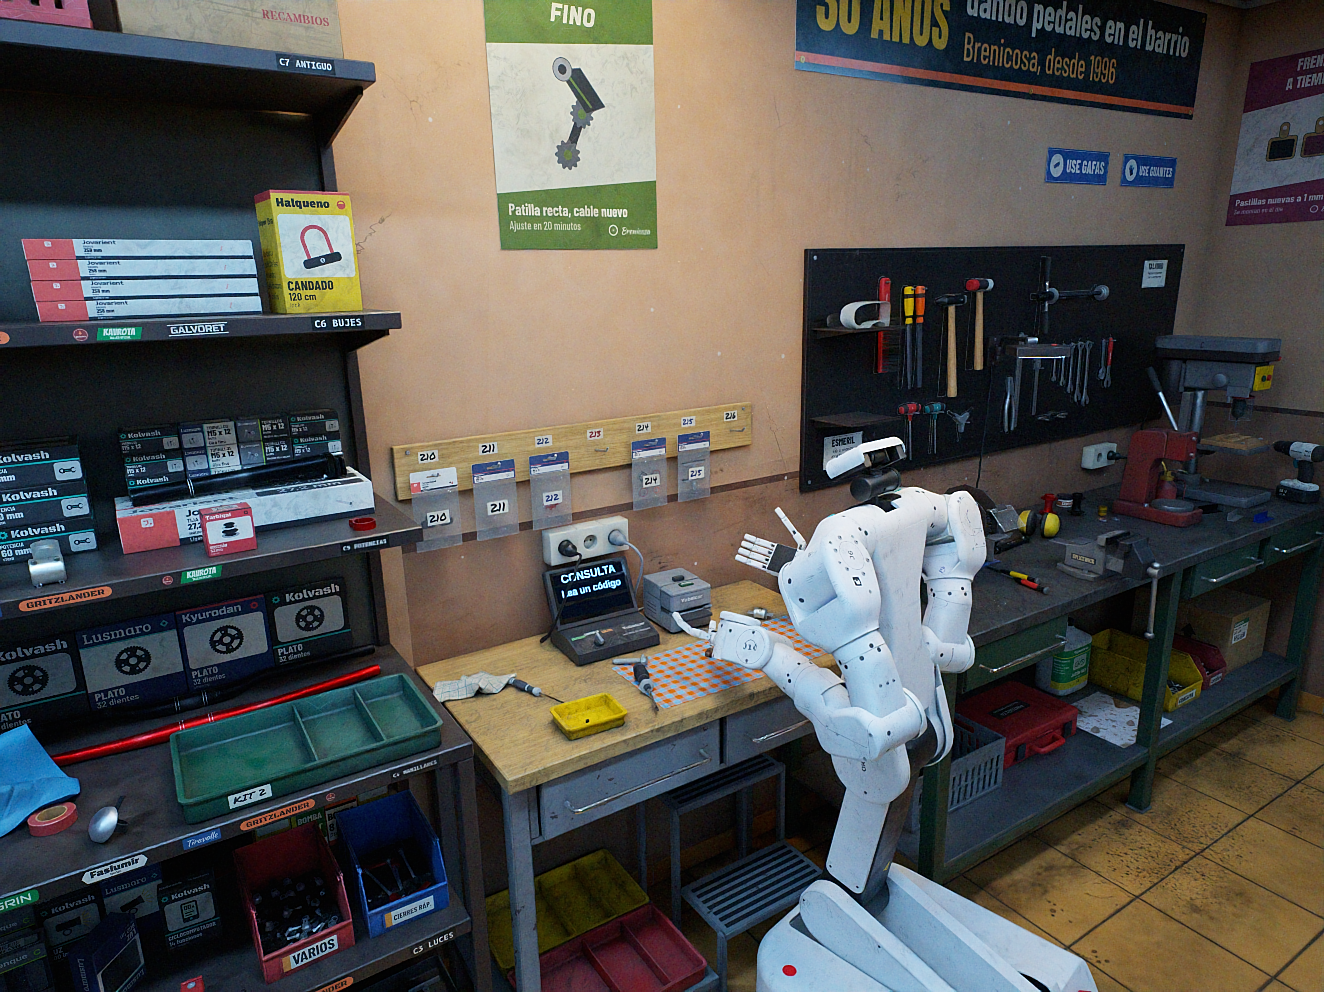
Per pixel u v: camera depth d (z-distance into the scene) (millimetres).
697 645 2065
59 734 1581
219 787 1393
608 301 2072
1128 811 2849
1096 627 3677
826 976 1741
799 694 1500
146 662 1660
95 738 1563
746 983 2196
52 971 1431
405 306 1812
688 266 2176
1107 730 2886
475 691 1834
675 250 2145
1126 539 2359
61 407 1523
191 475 1573
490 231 1878
